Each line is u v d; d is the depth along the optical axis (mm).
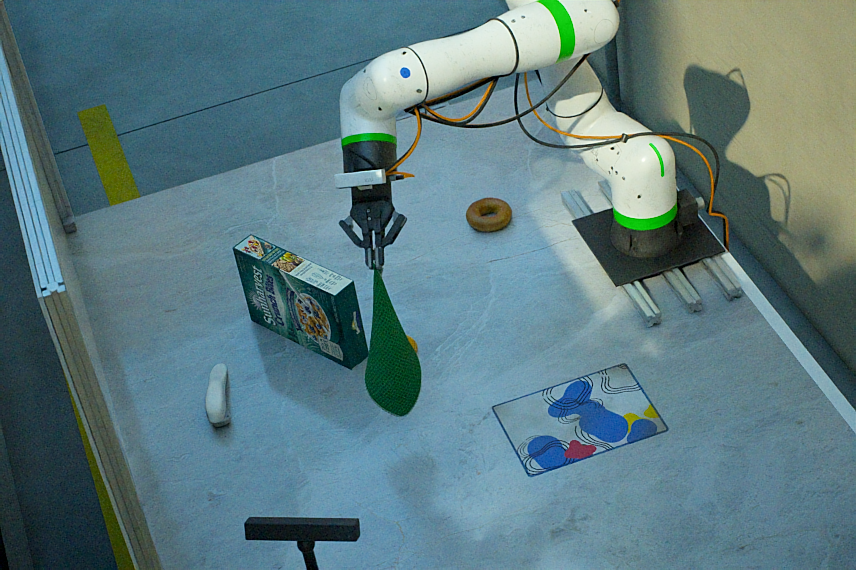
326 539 2544
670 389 3398
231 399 3545
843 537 3052
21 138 2418
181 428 3497
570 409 3390
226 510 3302
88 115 5960
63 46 6352
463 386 3483
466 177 4034
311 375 3569
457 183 4020
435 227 3902
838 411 3295
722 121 4821
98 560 4337
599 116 3643
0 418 4802
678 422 3325
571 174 3989
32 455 4668
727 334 3499
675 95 5113
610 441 3308
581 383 3443
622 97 5584
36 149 3863
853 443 3222
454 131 4186
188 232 4011
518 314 3632
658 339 3515
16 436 4736
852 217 4206
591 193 3923
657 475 3225
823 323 4584
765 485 3170
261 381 3576
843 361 4535
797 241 4578
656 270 3626
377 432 3413
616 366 3468
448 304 3687
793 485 3161
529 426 3369
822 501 3123
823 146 4238
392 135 3203
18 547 3646
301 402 3510
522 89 4289
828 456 3205
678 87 5068
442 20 6140
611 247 3705
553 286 3687
